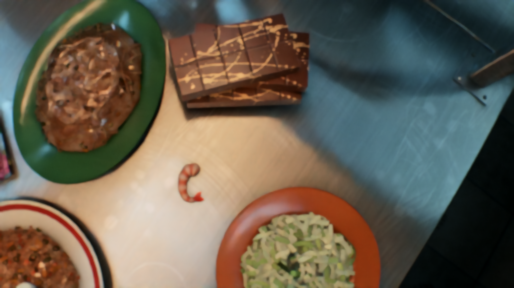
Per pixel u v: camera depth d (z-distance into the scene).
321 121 0.571
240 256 0.524
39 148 0.528
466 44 0.601
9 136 0.545
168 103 0.564
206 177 0.551
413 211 0.559
